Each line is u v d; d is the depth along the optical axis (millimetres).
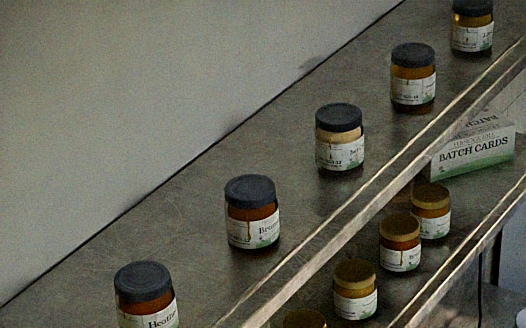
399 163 1259
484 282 2241
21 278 1120
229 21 1283
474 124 1658
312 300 1447
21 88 1040
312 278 1485
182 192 1240
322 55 1482
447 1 1598
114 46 1131
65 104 1097
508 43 1480
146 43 1171
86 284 1116
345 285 1373
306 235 1116
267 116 1364
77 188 1150
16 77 1031
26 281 1128
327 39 1480
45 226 1126
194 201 1224
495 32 1509
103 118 1150
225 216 1132
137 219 1203
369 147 1291
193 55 1246
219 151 1305
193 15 1224
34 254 1125
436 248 1520
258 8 1324
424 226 1515
